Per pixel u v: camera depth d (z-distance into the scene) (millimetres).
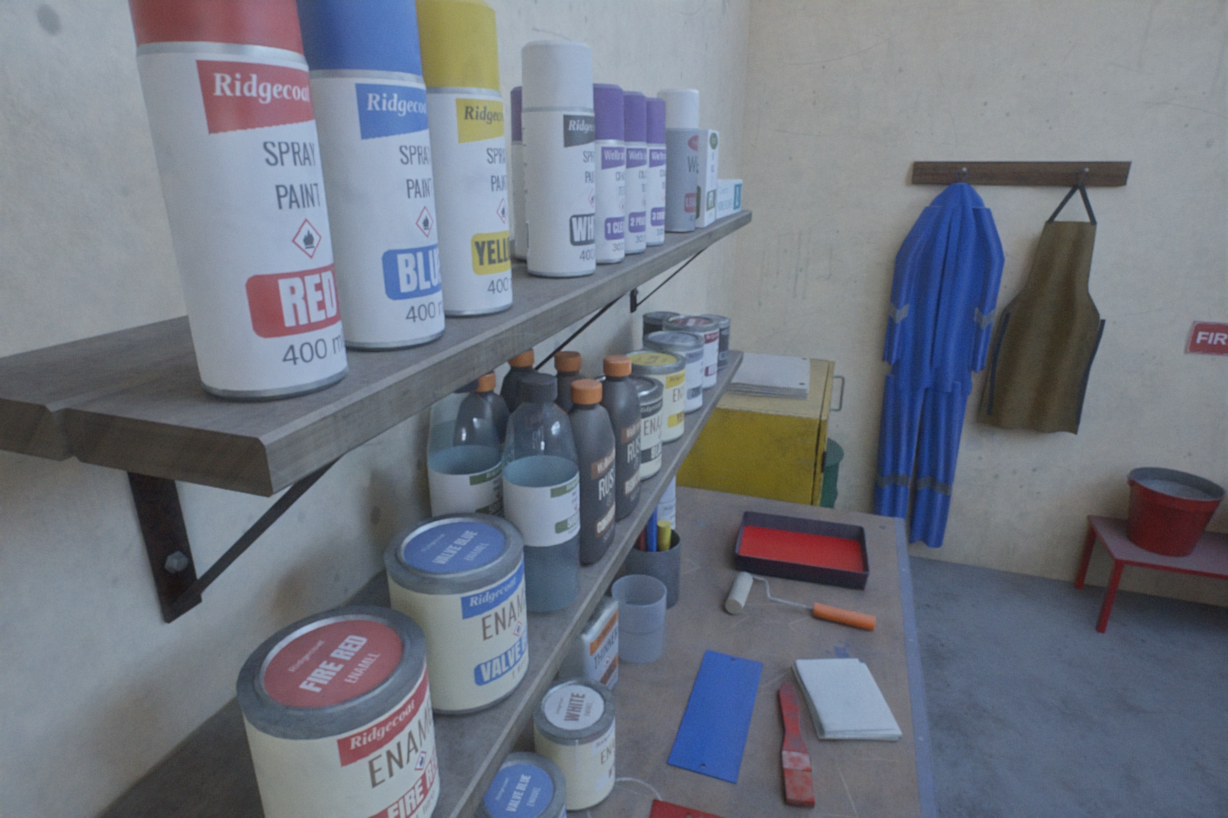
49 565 434
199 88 273
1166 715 2165
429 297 407
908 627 1289
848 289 2780
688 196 1032
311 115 310
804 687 1126
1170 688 2275
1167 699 2229
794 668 1179
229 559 477
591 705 935
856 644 1245
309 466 303
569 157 609
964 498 2888
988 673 2342
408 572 530
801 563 1413
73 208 425
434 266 409
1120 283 2473
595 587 731
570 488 650
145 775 514
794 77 2607
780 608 1344
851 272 2756
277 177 294
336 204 373
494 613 541
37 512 424
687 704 1105
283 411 306
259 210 293
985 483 2841
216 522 550
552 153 606
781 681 1156
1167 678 2319
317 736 389
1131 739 2075
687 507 1735
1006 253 2560
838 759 1006
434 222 406
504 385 859
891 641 1252
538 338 518
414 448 802
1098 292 2504
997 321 2640
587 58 599
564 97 593
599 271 688
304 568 651
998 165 2462
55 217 416
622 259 741
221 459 288
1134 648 2462
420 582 517
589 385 728
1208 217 2333
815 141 2651
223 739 537
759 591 1397
